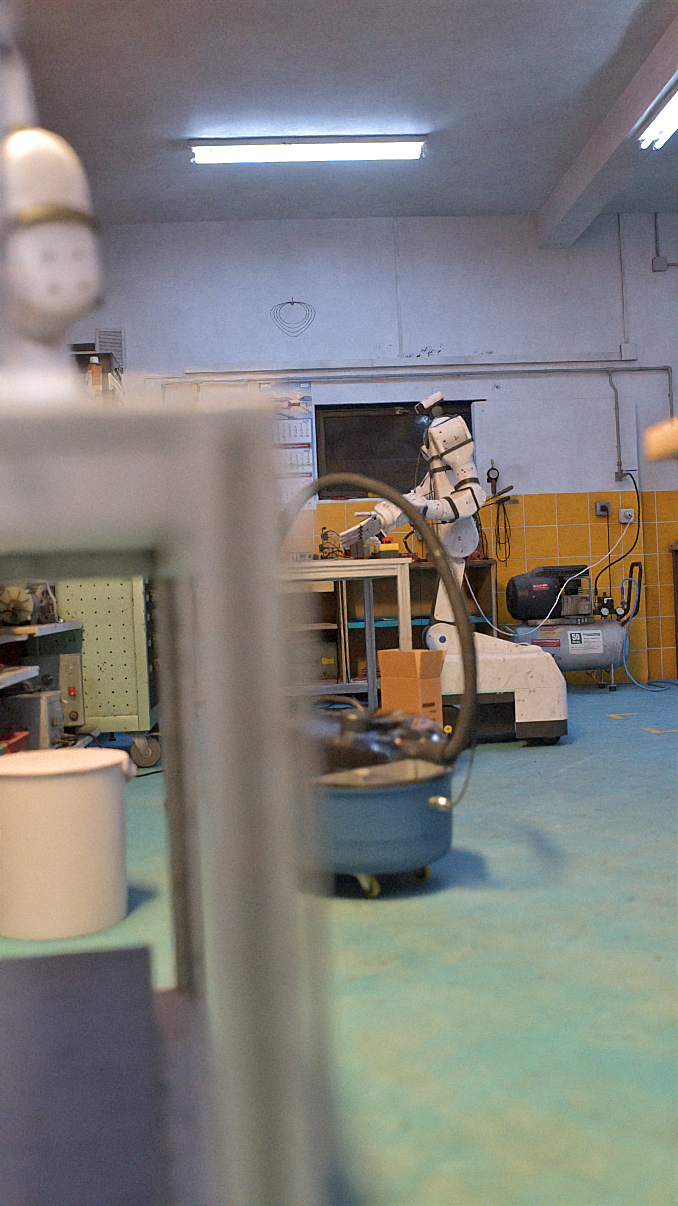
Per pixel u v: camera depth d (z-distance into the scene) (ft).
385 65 15.943
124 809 7.516
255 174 19.985
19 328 3.967
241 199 21.242
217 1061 1.399
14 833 7.057
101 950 4.258
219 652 1.395
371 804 7.518
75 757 7.578
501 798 11.136
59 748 11.952
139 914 7.581
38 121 17.264
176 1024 4.331
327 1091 2.071
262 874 1.430
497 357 22.725
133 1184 2.520
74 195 3.795
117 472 1.377
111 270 22.312
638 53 15.826
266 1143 1.434
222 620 1.396
